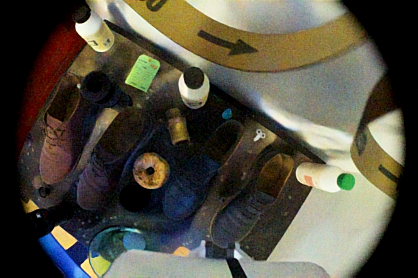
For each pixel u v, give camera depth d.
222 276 0.137
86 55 0.416
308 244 0.430
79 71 0.414
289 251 0.474
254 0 0.179
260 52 0.123
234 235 0.387
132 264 0.145
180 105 0.431
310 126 0.371
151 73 0.427
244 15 0.209
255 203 0.355
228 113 0.423
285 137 0.449
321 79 0.230
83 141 0.404
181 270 0.143
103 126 0.416
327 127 0.330
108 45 0.407
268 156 0.383
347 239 0.338
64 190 0.405
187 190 0.376
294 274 0.136
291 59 0.100
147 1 0.127
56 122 0.327
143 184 0.397
